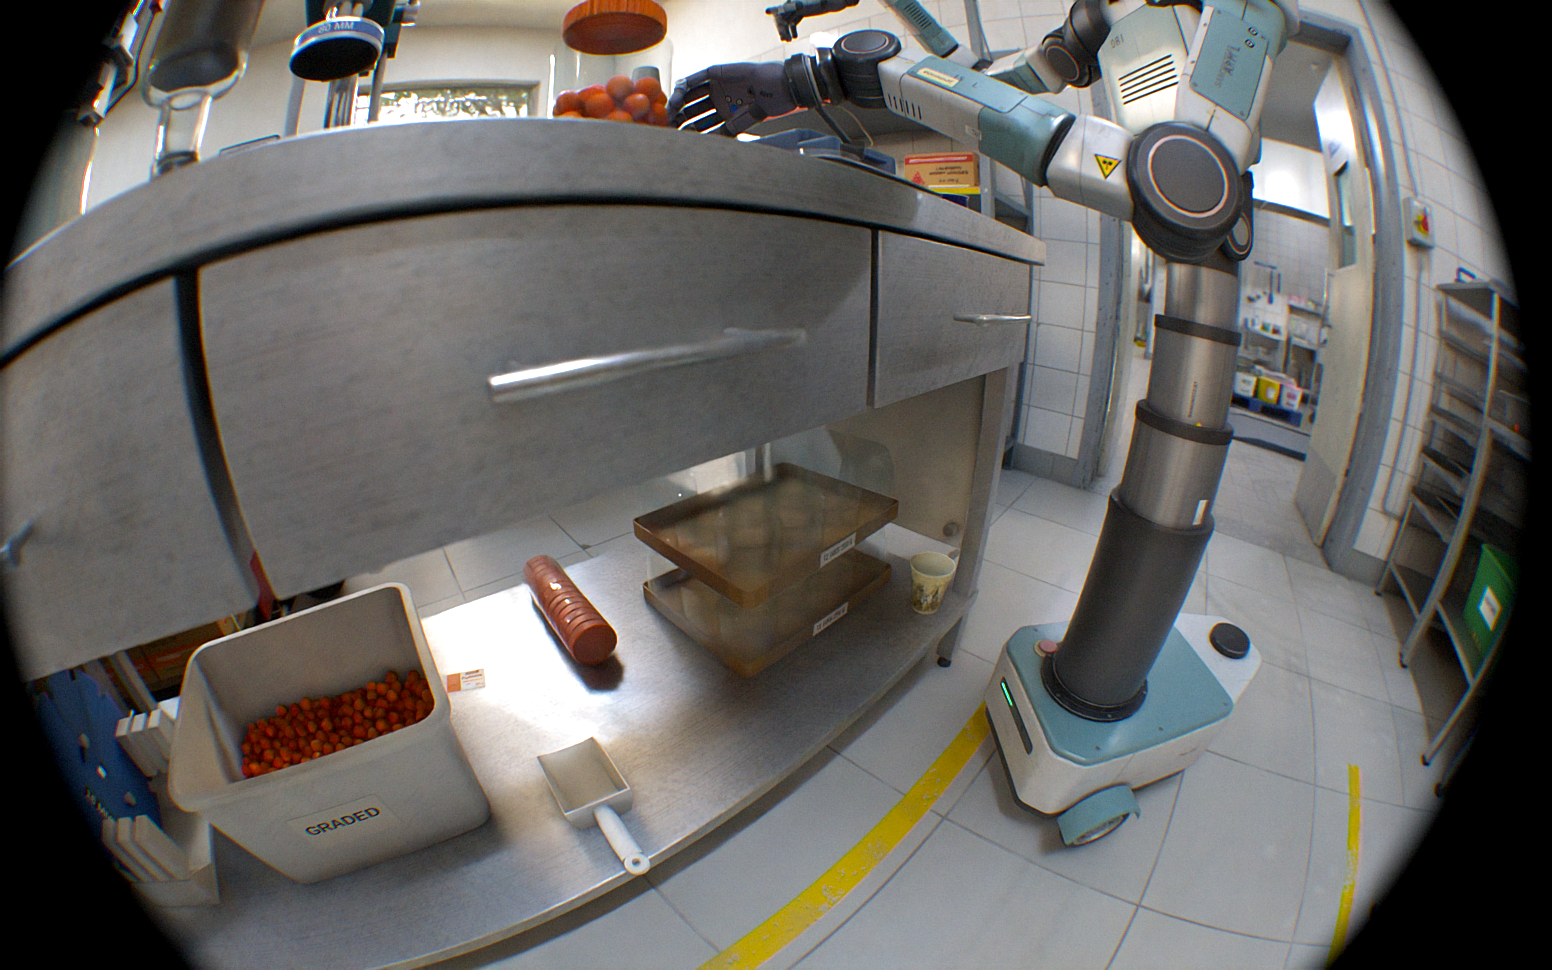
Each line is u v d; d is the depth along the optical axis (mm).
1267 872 224
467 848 367
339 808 261
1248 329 4282
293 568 144
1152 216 240
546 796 469
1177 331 399
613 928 421
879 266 376
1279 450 2049
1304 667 596
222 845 173
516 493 221
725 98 450
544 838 409
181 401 94
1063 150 275
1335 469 971
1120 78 359
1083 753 467
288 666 401
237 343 111
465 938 250
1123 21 299
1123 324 1634
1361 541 758
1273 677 626
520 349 207
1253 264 4107
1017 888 440
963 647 998
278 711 368
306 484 146
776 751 567
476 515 209
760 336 249
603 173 202
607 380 198
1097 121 252
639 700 650
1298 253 3425
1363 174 507
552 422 227
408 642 538
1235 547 1188
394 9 263
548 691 649
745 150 252
